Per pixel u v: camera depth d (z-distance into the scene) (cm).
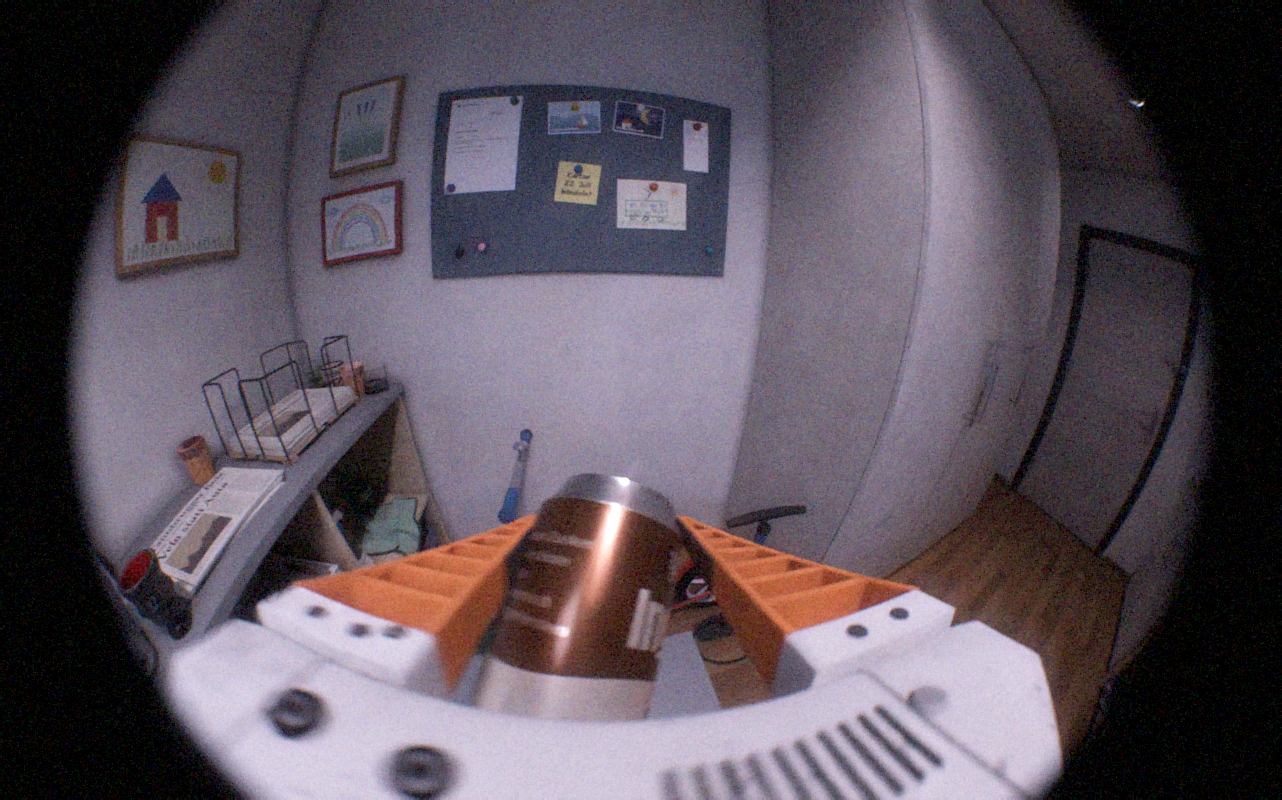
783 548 98.9
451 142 66.8
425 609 5.3
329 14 30.1
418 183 69.7
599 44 64.9
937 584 101.0
